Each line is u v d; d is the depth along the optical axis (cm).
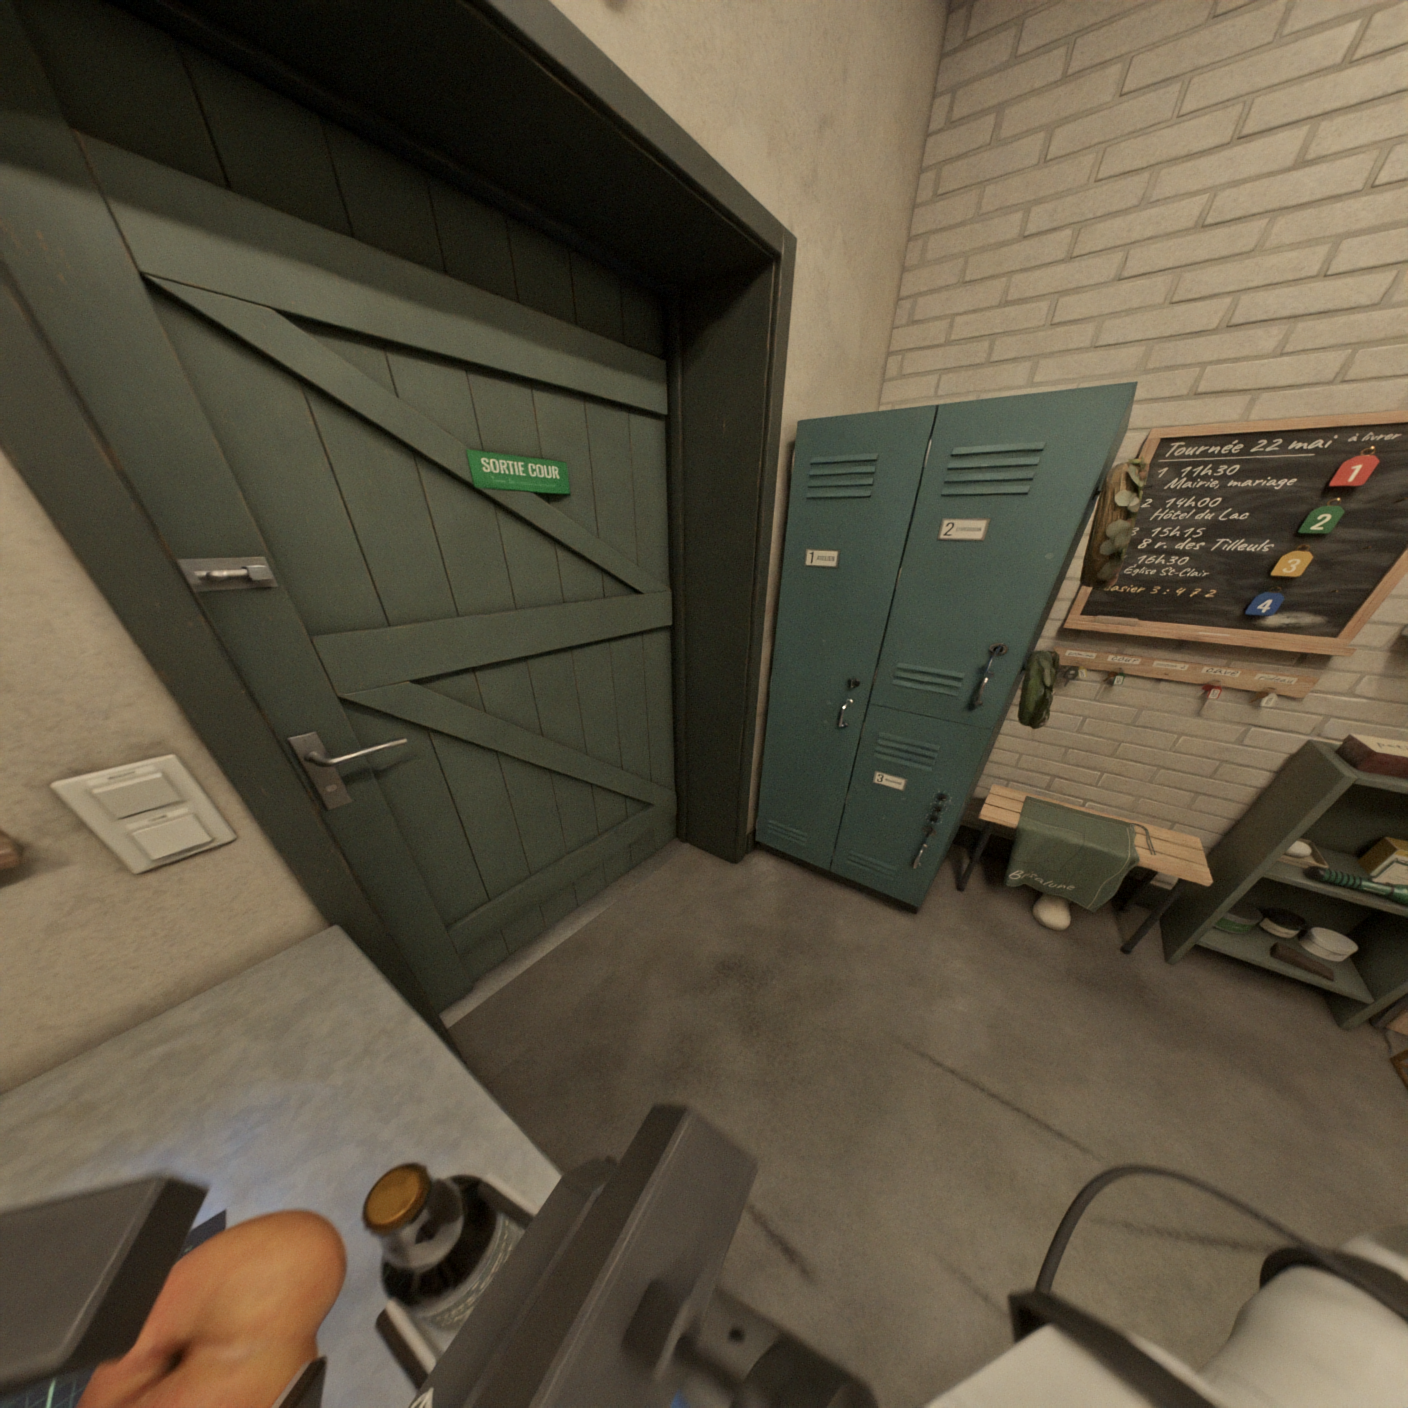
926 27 100.5
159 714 46.9
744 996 130.0
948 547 102.0
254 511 66.1
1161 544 121.5
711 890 167.7
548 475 95.5
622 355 99.2
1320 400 99.5
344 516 74.1
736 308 96.9
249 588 67.0
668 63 62.8
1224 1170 95.9
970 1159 97.0
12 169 44.4
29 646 39.5
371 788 89.9
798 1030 121.4
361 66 52.7
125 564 41.1
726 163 74.7
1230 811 138.7
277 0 46.2
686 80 65.4
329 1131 43.5
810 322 104.5
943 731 120.4
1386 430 95.9
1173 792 144.5
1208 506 114.1
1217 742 133.6
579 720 128.8
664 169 67.3
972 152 111.9
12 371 34.1
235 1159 41.5
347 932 68.5
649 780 165.0
